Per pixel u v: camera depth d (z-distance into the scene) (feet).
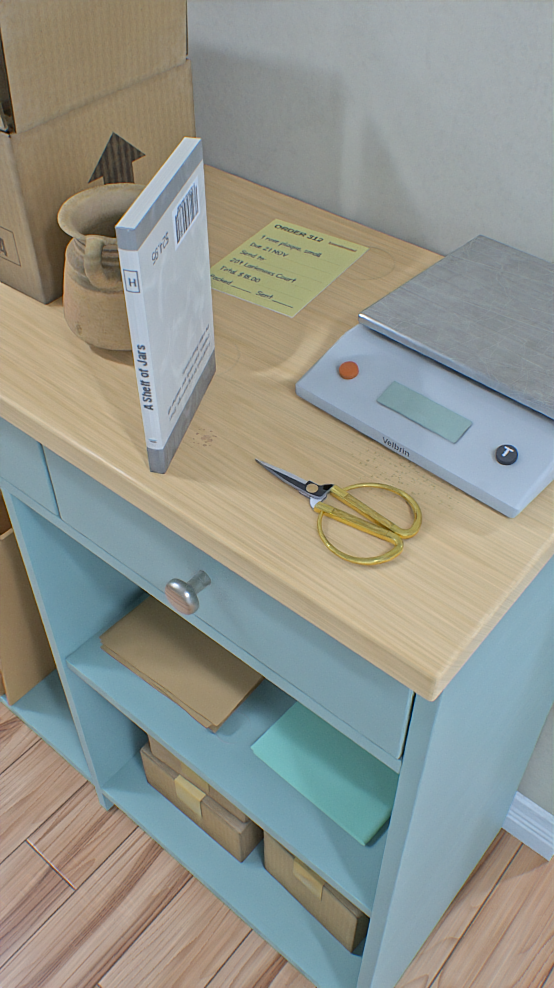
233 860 4.046
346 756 3.194
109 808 4.482
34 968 3.962
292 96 2.818
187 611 2.179
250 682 3.376
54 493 2.622
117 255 2.196
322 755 3.197
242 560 1.904
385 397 2.131
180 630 3.543
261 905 3.904
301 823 3.056
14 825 4.430
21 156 2.264
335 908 3.582
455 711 2.032
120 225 1.631
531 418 2.027
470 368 2.079
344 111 2.720
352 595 1.805
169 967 3.962
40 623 4.292
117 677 3.479
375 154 2.732
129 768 4.370
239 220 2.922
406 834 2.317
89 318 2.293
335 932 3.750
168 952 4.007
